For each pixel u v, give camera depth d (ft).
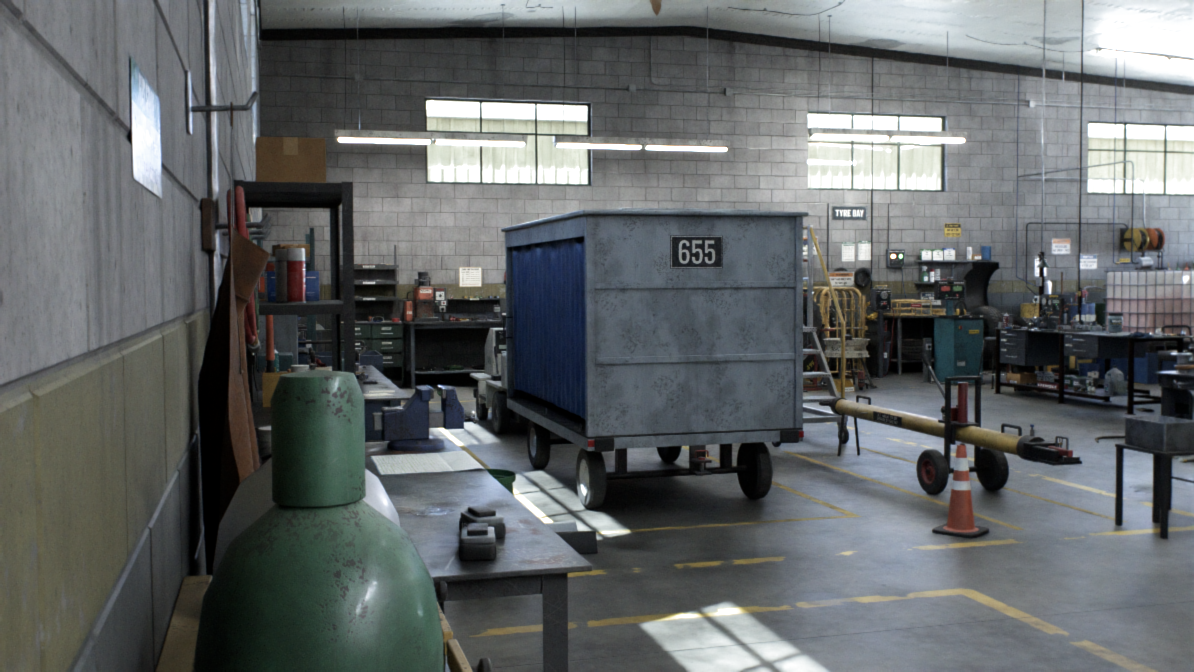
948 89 60.108
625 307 22.952
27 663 2.083
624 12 52.067
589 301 22.691
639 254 22.983
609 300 22.859
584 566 7.465
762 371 23.784
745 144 57.254
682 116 56.336
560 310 25.564
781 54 57.560
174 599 4.994
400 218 52.964
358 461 3.813
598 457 23.937
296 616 3.516
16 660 1.996
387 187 52.750
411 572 3.779
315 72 51.708
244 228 7.454
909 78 59.478
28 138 2.166
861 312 54.648
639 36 55.592
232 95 14.104
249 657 3.520
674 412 23.316
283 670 3.494
